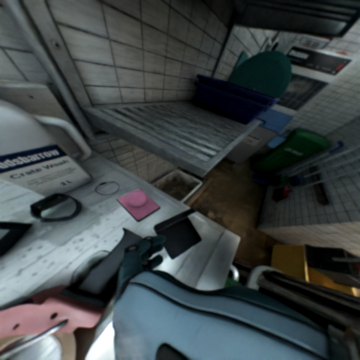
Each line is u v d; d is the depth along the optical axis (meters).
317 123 1.488
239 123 0.526
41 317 0.118
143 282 0.057
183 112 0.447
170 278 0.060
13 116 0.135
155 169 0.958
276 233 1.068
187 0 0.302
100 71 0.277
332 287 0.737
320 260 0.716
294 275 0.724
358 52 1.036
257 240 1.102
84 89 0.279
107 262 0.170
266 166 1.780
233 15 0.437
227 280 0.251
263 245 1.080
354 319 0.183
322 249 0.750
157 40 0.317
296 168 1.431
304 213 0.892
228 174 1.739
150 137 0.261
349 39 1.016
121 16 0.240
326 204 0.811
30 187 0.199
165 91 0.460
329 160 1.126
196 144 0.287
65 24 0.201
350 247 0.754
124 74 0.317
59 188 0.242
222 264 0.234
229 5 0.397
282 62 0.588
